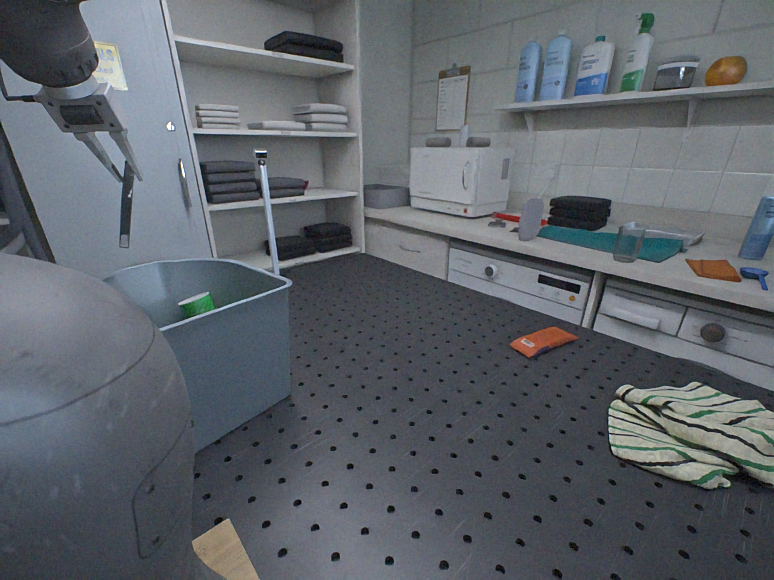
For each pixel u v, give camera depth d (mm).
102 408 159
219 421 637
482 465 600
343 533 495
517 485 565
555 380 817
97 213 1142
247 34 1585
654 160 1426
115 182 1147
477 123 1977
